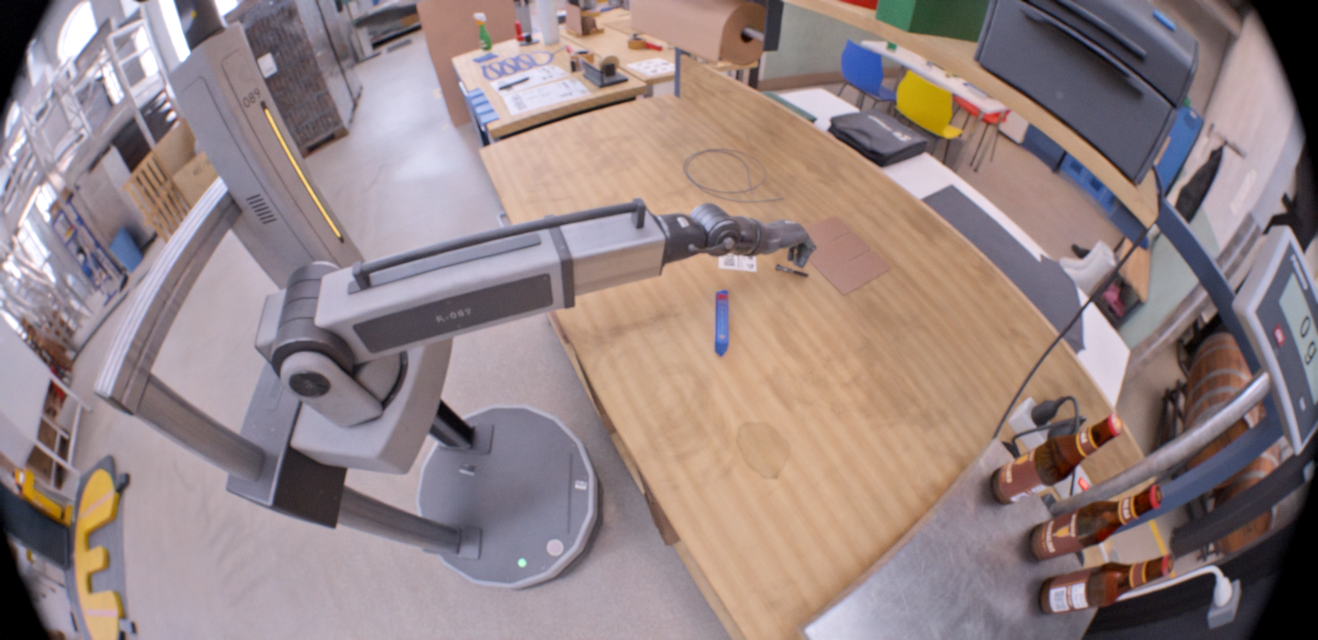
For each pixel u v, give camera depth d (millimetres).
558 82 1402
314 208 465
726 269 785
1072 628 255
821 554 475
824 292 747
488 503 1119
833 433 581
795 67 3238
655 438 590
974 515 402
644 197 926
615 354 677
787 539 492
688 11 716
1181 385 1107
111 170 1766
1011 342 578
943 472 525
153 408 230
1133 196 178
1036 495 399
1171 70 84
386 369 494
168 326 266
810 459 559
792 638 409
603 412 1254
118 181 1959
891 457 550
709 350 678
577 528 1082
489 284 452
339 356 396
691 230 559
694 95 1184
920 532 403
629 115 1189
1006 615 308
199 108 247
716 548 492
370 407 455
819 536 491
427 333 463
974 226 1025
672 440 587
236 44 244
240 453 376
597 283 541
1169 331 902
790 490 534
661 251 544
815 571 462
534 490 1149
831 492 527
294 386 362
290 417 469
